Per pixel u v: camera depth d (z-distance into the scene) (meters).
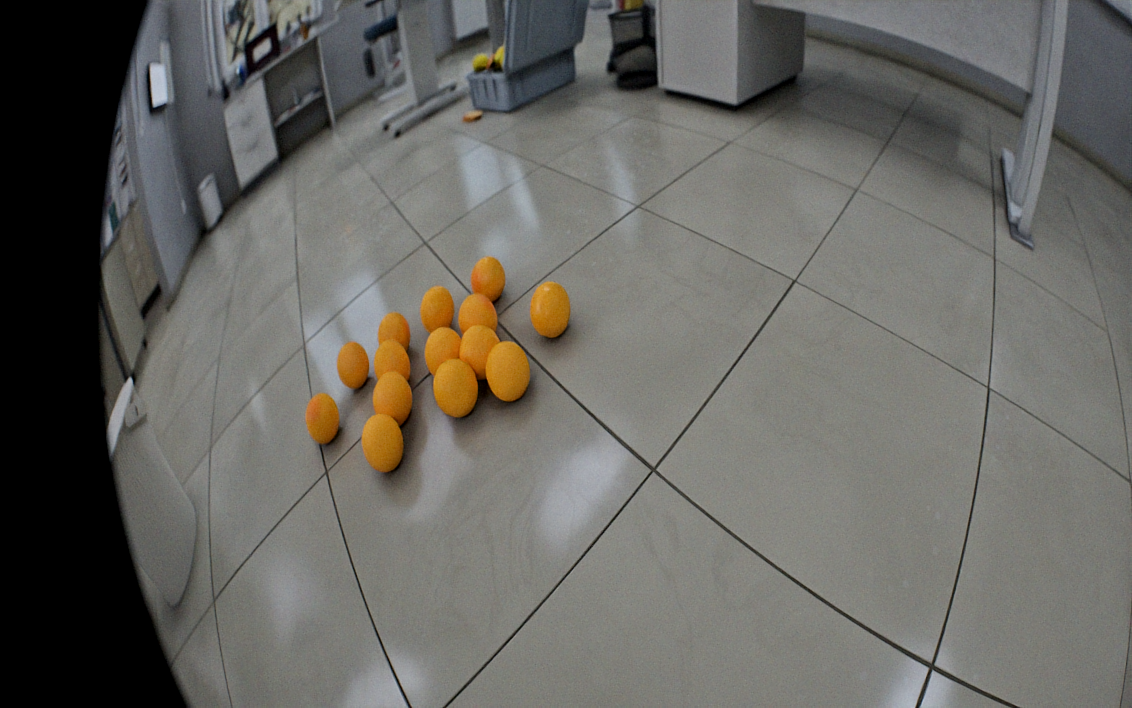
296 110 2.469
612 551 0.508
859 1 1.168
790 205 1.080
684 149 1.350
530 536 0.519
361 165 1.706
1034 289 0.809
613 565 0.495
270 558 0.404
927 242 0.954
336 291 0.941
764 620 0.437
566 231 1.039
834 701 0.357
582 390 0.695
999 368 0.655
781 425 0.630
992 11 0.861
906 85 2.073
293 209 1.506
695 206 1.088
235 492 0.463
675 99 1.738
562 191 1.194
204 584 0.283
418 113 1.986
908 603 0.418
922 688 0.339
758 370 0.708
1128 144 1.350
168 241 1.068
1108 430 0.488
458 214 1.161
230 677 0.203
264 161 2.176
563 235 1.027
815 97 1.760
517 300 0.864
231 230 1.618
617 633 0.435
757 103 1.678
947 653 0.358
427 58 2.018
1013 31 0.834
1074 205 1.167
